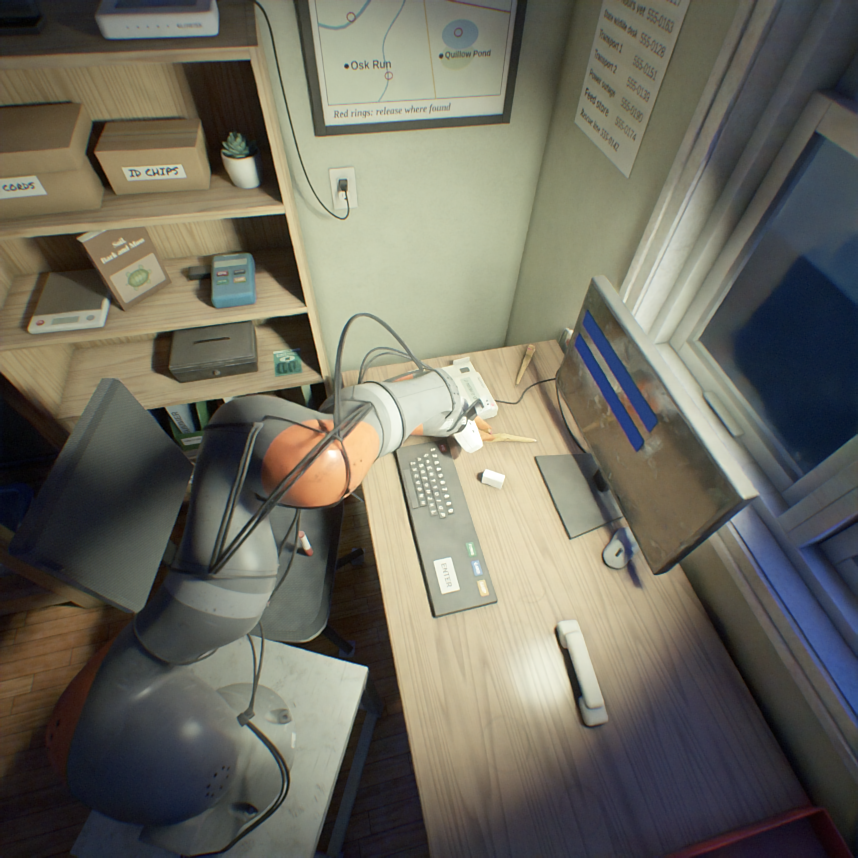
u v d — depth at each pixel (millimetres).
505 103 1287
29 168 936
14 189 961
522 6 1128
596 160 1188
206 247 1396
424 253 1618
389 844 1389
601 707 916
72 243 1300
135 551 1123
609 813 846
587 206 1262
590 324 1042
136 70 1048
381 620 1746
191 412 1674
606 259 1221
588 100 1173
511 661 983
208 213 1042
